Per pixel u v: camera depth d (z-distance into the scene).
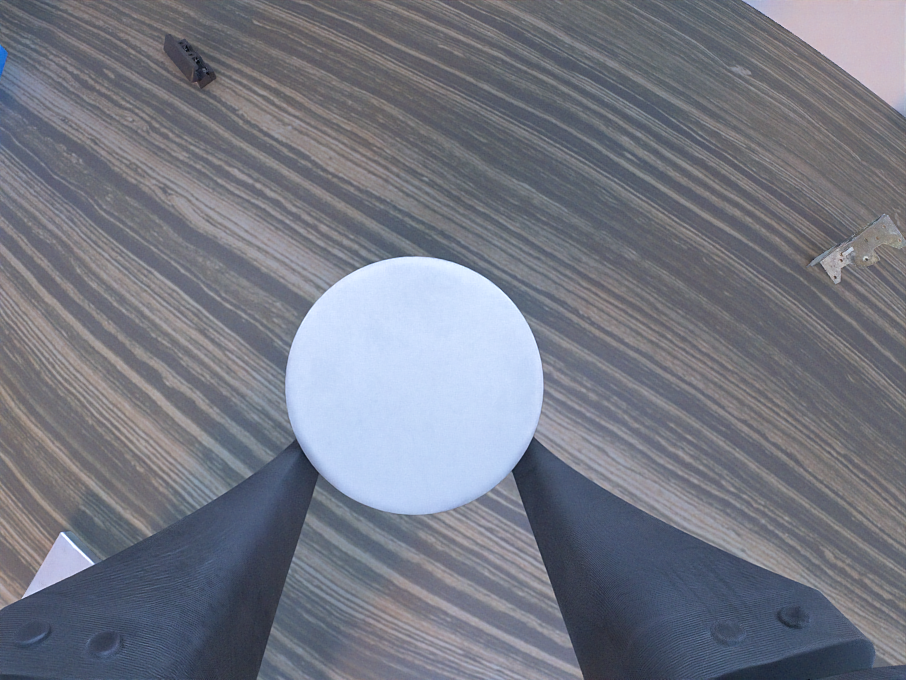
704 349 0.482
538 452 0.126
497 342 0.126
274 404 0.448
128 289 0.464
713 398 0.471
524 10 0.573
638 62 0.564
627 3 0.590
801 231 0.523
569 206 0.510
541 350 0.473
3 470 0.413
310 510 0.428
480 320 0.126
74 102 0.515
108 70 0.527
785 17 0.593
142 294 0.464
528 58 0.554
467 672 0.402
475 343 0.125
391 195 0.501
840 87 0.589
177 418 0.439
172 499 0.422
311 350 0.123
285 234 0.486
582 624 0.080
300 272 0.478
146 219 0.483
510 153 0.520
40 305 0.455
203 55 0.535
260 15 0.553
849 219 0.534
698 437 0.462
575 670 0.406
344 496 0.433
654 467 0.453
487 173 0.513
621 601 0.069
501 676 0.403
